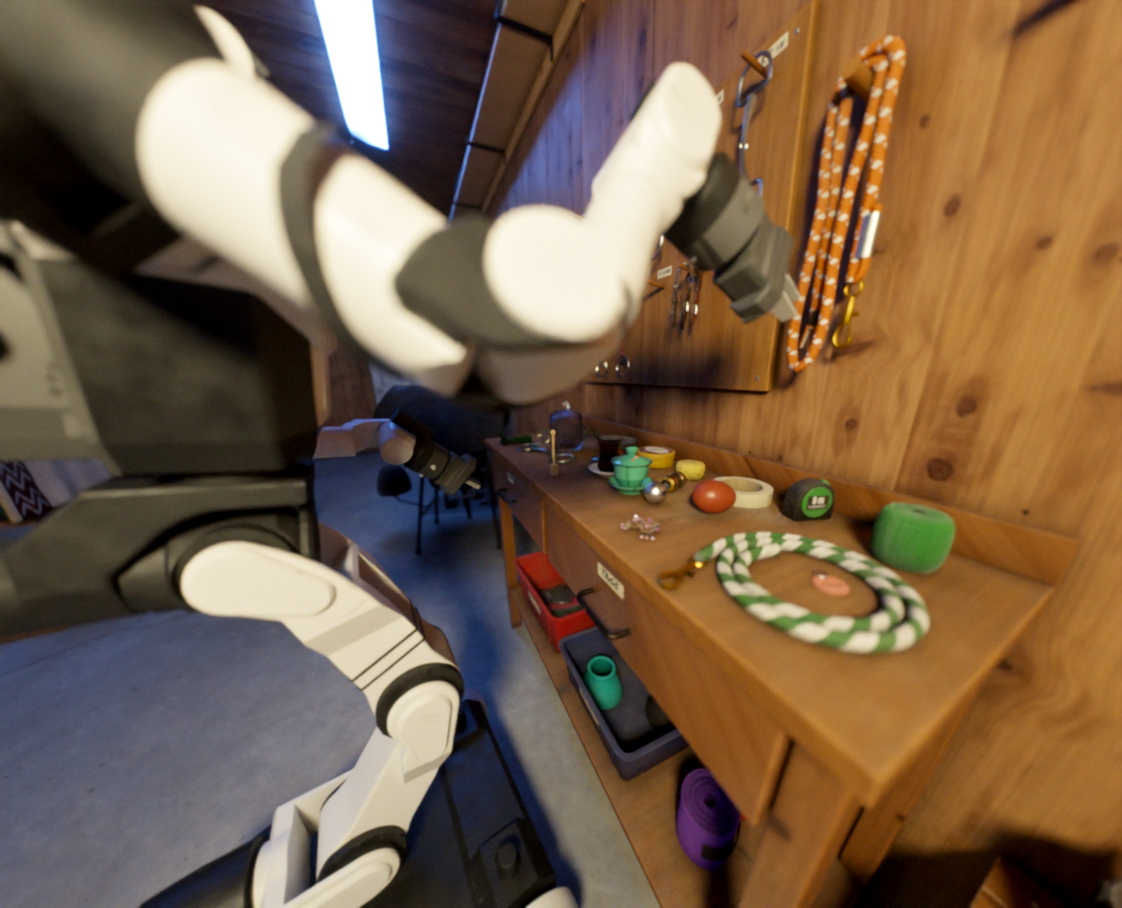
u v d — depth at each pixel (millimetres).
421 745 524
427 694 517
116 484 313
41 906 670
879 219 436
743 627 319
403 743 515
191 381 280
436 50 1778
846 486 542
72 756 965
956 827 478
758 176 597
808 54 492
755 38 573
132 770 934
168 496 321
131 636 1454
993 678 426
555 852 773
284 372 322
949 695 240
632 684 979
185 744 1009
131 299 243
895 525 390
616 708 907
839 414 560
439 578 1899
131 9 132
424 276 156
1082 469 342
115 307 241
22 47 123
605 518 570
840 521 534
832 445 577
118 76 129
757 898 332
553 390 263
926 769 454
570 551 643
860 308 507
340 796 603
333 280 164
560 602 1339
